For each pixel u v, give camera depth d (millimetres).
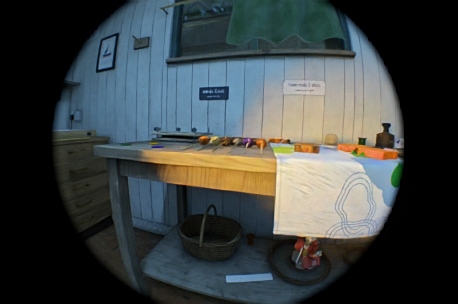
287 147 603
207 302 652
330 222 334
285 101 896
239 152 443
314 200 339
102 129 1235
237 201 1019
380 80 754
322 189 333
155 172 484
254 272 651
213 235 906
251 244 838
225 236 882
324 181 330
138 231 1190
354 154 445
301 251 627
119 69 1142
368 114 794
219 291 549
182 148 496
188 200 1101
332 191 328
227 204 1036
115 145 519
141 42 1056
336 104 833
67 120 1324
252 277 622
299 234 354
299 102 879
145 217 1212
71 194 869
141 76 1098
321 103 851
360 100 798
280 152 461
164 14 1014
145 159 439
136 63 1100
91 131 1079
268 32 825
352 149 491
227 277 621
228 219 887
